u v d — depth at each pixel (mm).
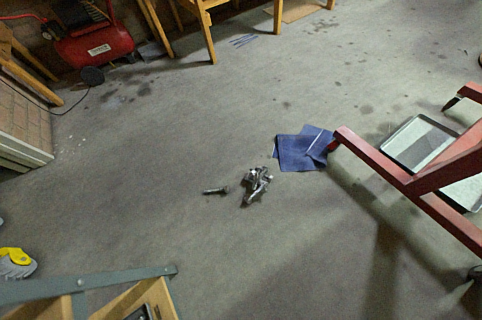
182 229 853
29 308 323
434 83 1187
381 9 1717
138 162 1065
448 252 724
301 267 739
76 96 1431
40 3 1279
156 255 806
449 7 1636
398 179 732
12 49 1354
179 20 1729
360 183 893
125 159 1084
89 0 1202
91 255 828
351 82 1255
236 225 842
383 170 766
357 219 812
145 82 1448
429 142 971
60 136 1225
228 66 1464
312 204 862
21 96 1184
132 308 603
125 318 586
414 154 944
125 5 1522
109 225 891
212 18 1910
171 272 713
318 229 805
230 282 733
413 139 989
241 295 709
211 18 1912
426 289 672
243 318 674
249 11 1921
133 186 989
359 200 853
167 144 1115
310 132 1069
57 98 1357
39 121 1205
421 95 1144
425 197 689
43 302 325
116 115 1283
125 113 1286
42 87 1262
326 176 926
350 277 709
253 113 1185
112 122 1251
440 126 1000
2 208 987
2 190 1046
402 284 685
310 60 1416
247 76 1381
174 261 788
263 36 1649
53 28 1201
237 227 837
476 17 1523
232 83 1354
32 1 1253
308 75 1329
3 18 960
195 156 1054
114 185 1001
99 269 797
